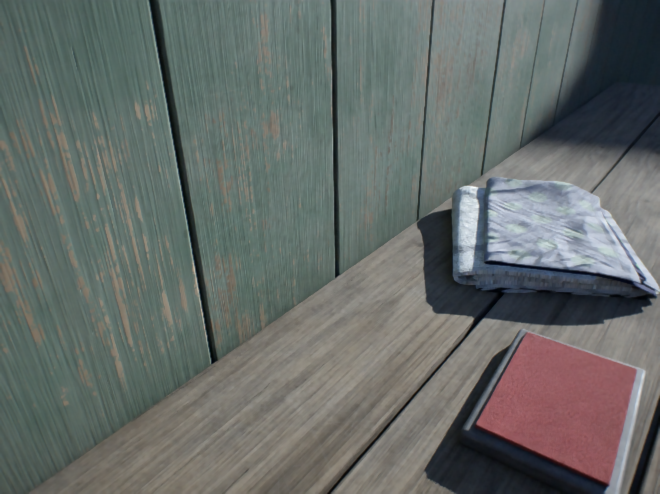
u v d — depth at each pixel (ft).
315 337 1.216
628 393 0.986
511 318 1.269
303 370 1.119
